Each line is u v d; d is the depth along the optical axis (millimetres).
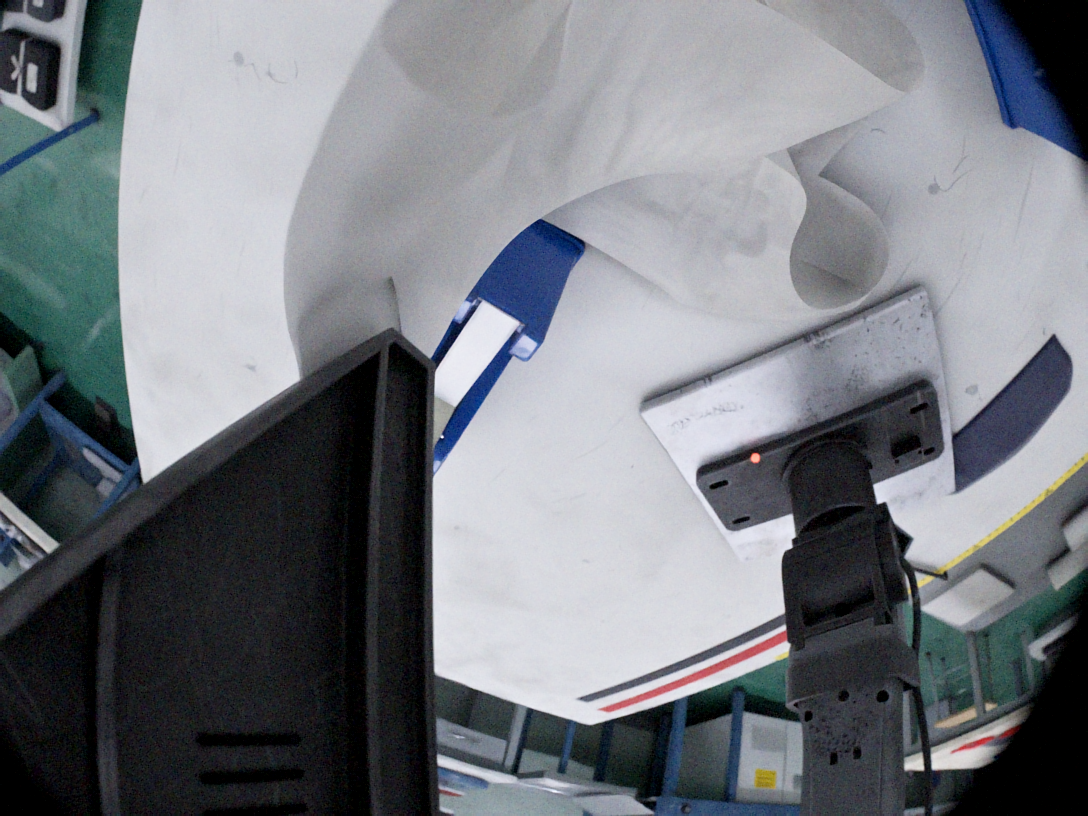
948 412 295
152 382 502
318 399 58
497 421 413
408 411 70
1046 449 292
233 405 485
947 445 310
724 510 388
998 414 290
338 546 54
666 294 314
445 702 2727
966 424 306
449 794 2039
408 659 55
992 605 1389
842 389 308
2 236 1690
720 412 344
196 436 541
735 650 577
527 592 570
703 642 574
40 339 2091
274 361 431
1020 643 1926
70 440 2180
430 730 51
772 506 374
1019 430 291
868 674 187
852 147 228
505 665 735
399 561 60
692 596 511
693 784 2416
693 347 332
